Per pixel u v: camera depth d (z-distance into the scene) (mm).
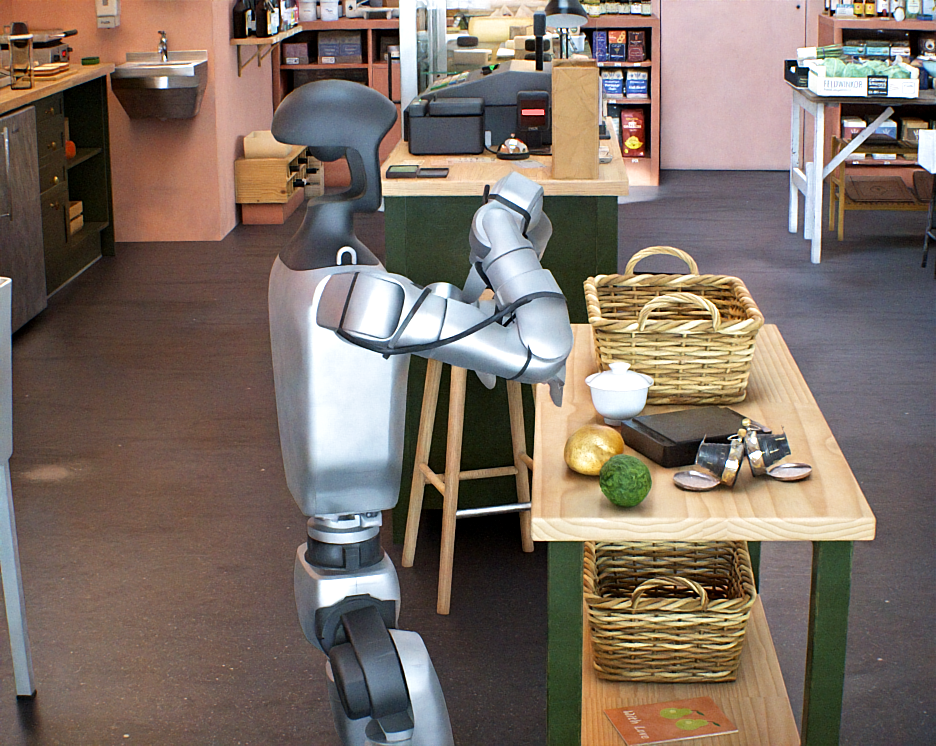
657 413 2454
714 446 2120
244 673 3494
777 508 2056
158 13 7924
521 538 4244
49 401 5499
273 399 5489
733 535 2031
